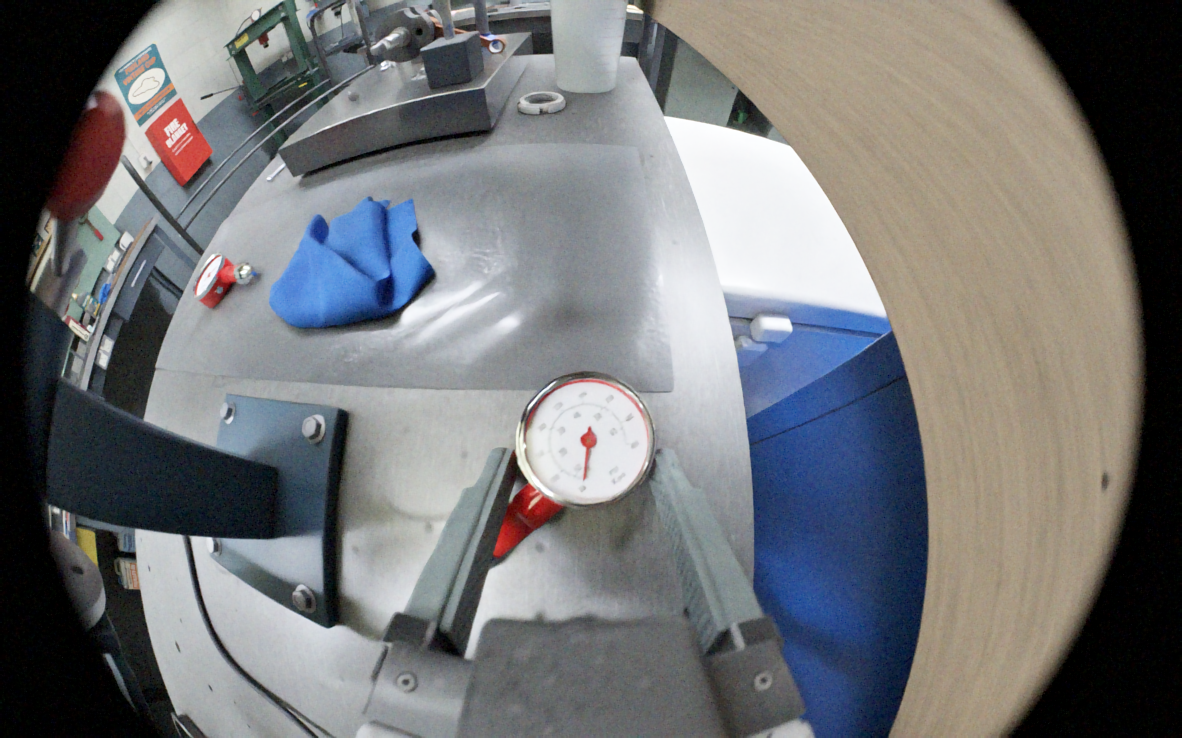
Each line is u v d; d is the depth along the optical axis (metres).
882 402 0.156
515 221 0.225
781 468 0.276
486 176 0.249
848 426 0.189
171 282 0.881
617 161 0.261
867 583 0.133
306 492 0.137
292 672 0.090
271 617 0.105
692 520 0.098
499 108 0.287
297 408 0.156
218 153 0.977
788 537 0.244
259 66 0.859
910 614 0.086
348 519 0.143
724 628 0.058
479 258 0.211
